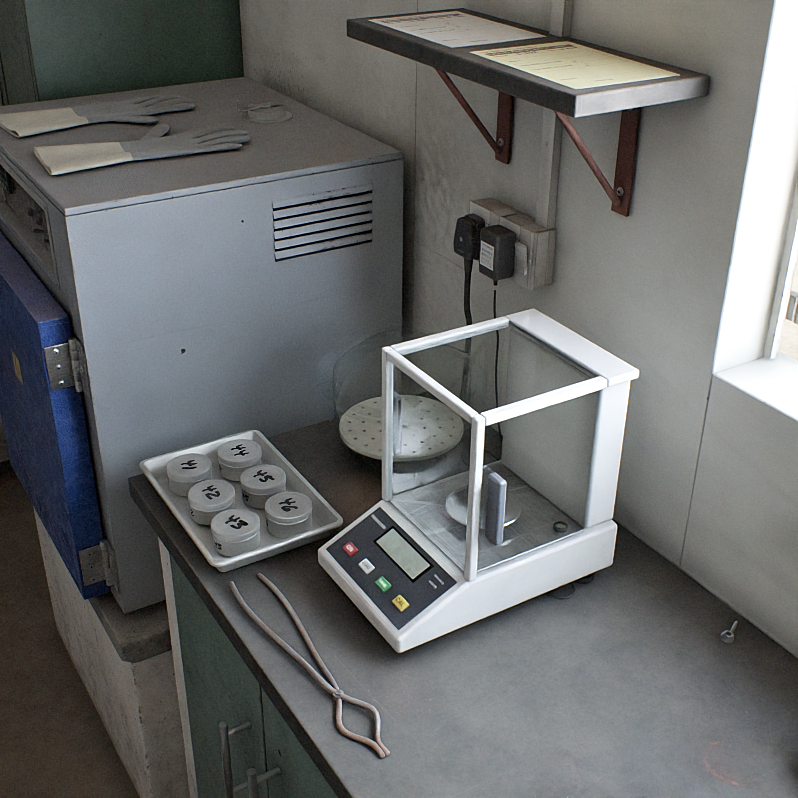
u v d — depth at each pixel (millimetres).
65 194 1577
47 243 1763
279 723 1358
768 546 1339
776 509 1311
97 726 2352
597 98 1152
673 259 1356
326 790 1263
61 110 1938
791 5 1147
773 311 1347
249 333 1773
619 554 1514
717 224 1278
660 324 1406
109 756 2280
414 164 1829
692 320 1354
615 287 1464
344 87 1970
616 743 1213
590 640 1360
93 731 2339
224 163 1716
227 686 1530
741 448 1336
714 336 1328
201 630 1577
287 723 1275
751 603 1390
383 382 1373
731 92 1212
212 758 1720
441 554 1360
